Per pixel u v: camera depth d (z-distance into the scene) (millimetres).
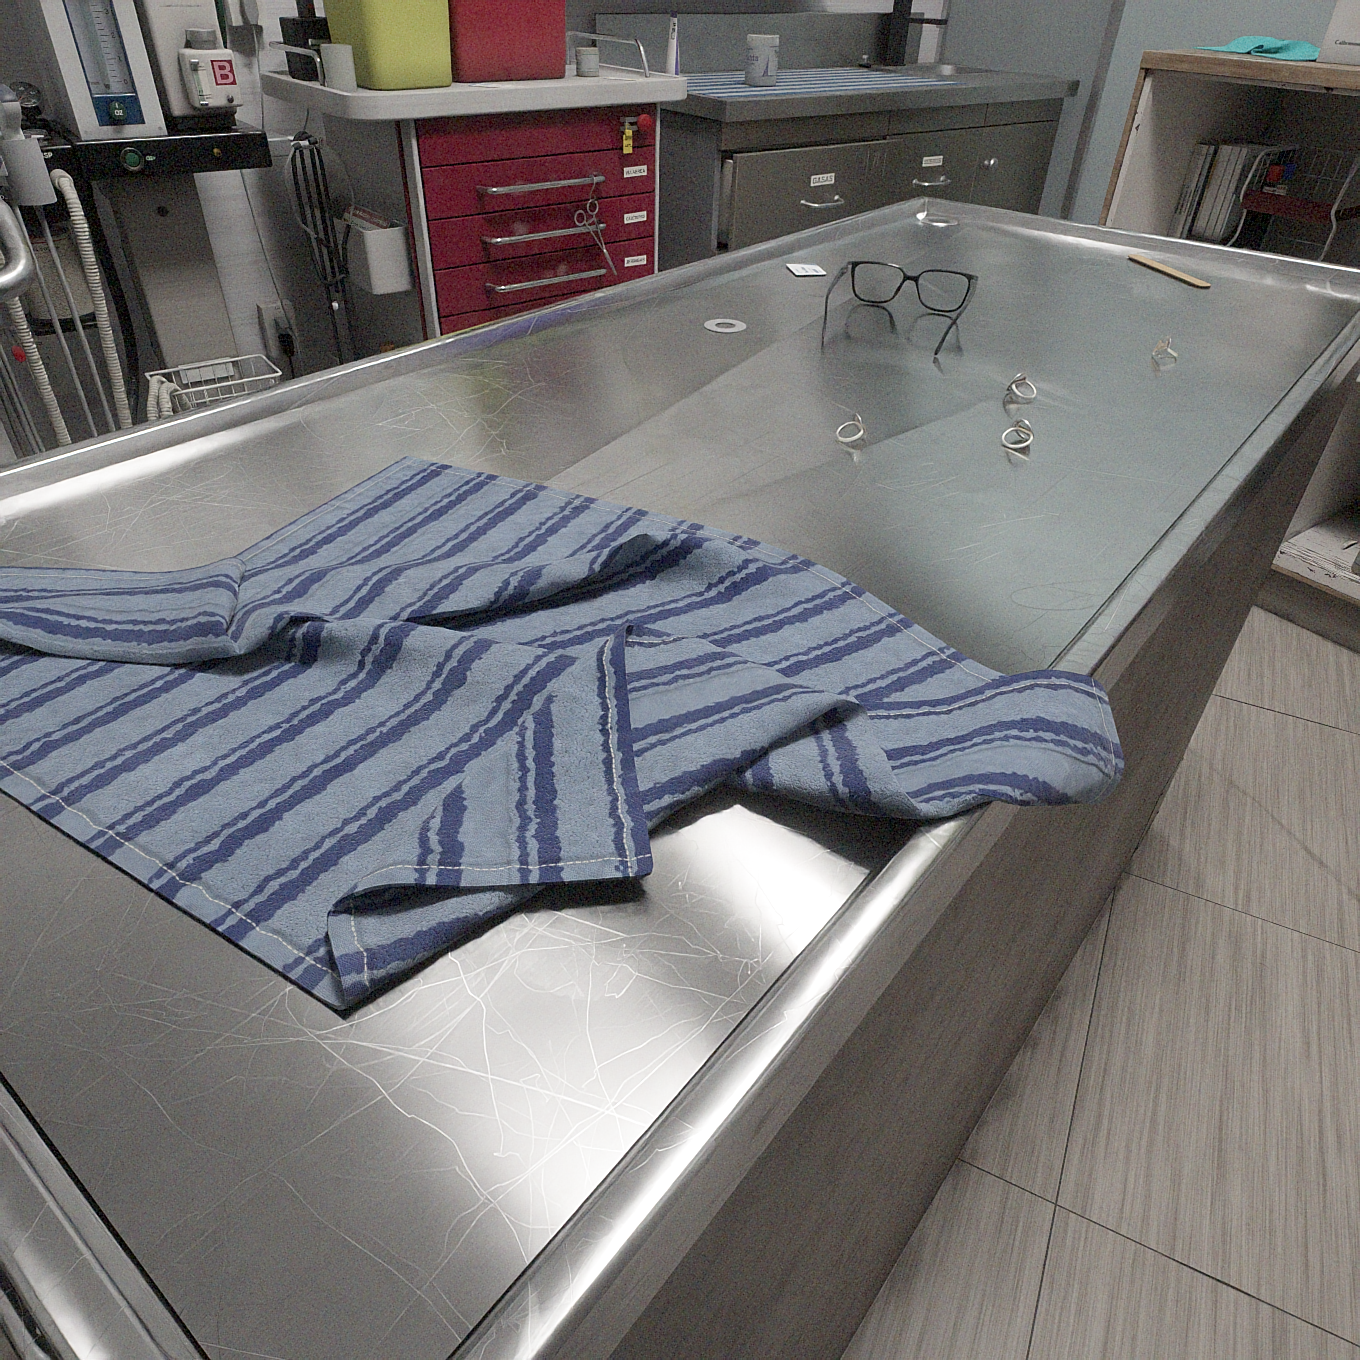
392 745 434
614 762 418
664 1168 276
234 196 2101
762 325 958
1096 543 613
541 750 415
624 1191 270
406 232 1889
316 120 2120
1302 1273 1094
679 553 543
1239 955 1446
